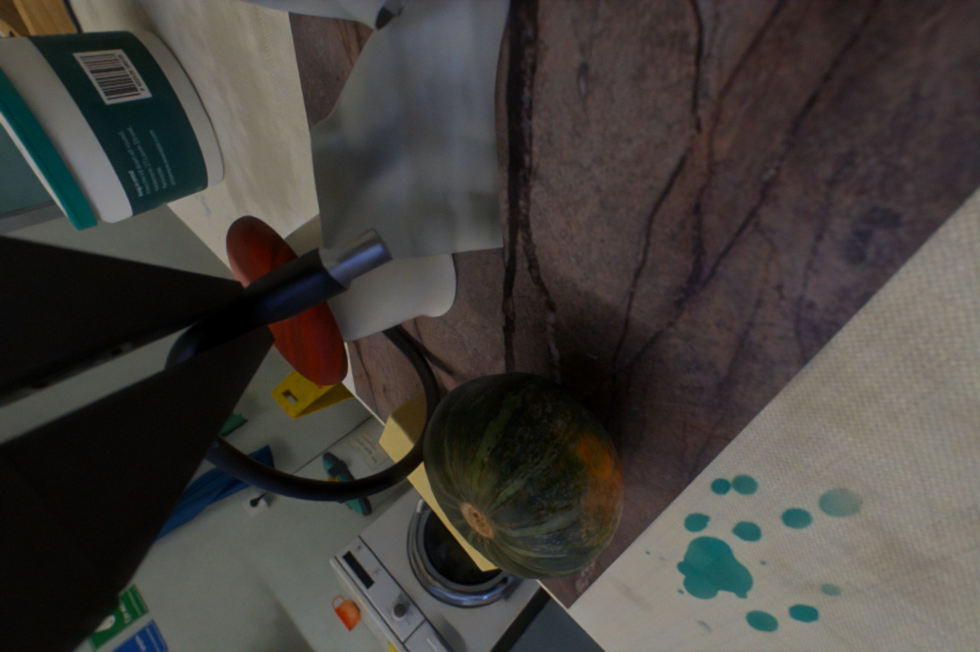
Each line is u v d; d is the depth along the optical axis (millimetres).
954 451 99
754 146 94
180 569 2070
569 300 152
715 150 99
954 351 90
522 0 113
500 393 141
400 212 135
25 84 248
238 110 268
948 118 74
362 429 2205
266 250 149
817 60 81
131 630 1903
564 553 131
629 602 232
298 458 2480
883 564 123
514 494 129
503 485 130
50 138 255
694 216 110
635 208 119
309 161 238
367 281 171
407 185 134
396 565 1661
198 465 85
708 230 109
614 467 141
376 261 115
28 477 59
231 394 101
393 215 134
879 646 138
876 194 84
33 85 248
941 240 83
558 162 129
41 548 54
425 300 193
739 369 121
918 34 71
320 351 158
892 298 93
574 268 144
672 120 103
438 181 136
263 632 1947
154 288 94
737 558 161
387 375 303
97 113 263
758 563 156
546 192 137
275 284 110
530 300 166
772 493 137
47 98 250
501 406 137
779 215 97
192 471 83
